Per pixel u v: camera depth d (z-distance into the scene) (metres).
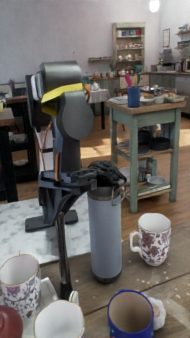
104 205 0.551
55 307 0.458
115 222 0.573
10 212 1.025
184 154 3.921
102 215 0.559
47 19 6.495
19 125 6.763
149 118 2.309
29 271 0.586
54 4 6.460
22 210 1.033
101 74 7.195
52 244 0.823
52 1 6.426
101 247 0.586
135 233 0.633
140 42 7.514
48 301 0.586
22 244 0.834
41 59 6.695
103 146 4.576
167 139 2.602
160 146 2.471
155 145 2.485
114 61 7.294
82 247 0.800
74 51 6.935
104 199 0.547
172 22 7.070
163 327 0.513
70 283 0.579
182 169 3.408
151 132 2.771
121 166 3.653
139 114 2.262
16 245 0.831
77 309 0.447
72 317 0.460
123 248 0.736
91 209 0.570
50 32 6.599
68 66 0.469
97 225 0.571
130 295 0.467
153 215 0.698
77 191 0.460
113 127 2.704
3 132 1.884
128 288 0.606
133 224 2.348
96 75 6.962
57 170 0.466
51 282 0.639
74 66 0.472
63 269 0.561
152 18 7.464
